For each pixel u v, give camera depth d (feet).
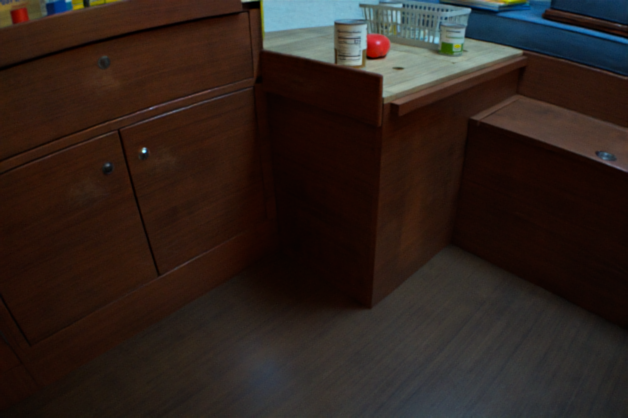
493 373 3.033
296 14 4.850
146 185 2.966
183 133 3.029
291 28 4.843
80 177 2.574
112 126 2.612
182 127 3.003
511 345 3.248
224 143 3.333
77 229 2.684
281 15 4.781
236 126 3.353
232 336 3.394
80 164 2.542
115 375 3.022
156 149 2.917
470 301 3.686
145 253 3.171
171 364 3.140
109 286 3.030
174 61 2.750
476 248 4.176
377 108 2.648
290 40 4.228
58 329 2.813
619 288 3.205
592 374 2.935
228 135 3.331
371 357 3.212
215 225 3.588
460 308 3.619
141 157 2.850
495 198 3.795
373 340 3.354
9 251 2.365
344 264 3.649
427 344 3.302
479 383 2.967
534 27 3.859
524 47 4.027
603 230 3.145
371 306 3.625
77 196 2.604
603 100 3.625
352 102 2.771
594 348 3.146
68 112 2.359
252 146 3.553
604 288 3.312
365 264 3.445
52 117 2.296
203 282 3.731
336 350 3.276
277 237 4.225
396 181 3.123
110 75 2.467
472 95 3.516
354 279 3.635
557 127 3.485
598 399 2.741
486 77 3.429
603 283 3.304
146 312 3.380
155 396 2.888
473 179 3.886
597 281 3.341
